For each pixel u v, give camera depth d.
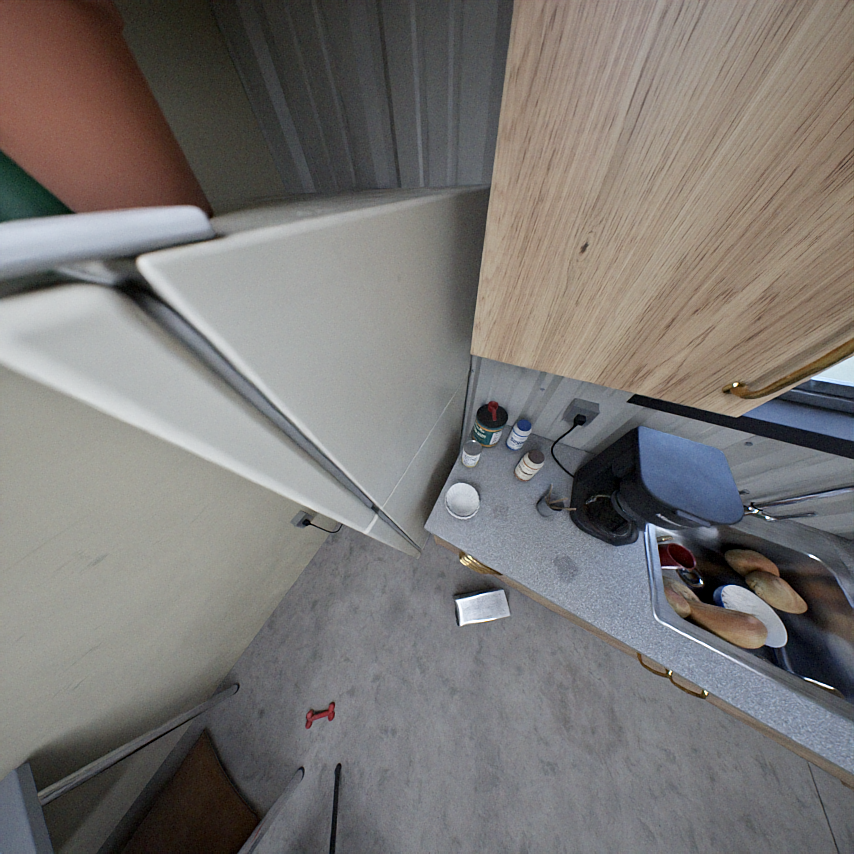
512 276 0.299
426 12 0.330
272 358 0.157
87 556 0.543
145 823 0.821
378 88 0.422
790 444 0.526
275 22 0.408
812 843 0.778
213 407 0.136
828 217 0.170
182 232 0.102
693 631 0.519
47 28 0.111
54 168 0.135
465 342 0.601
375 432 0.328
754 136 0.160
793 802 0.828
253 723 1.010
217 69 0.466
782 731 0.426
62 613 0.538
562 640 1.139
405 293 0.274
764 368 0.250
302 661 1.134
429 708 1.015
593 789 0.865
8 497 0.423
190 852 0.773
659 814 0.825
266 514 0.987
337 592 1.317
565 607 0.560
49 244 0.077
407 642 1.162
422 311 0.328
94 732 0.686
